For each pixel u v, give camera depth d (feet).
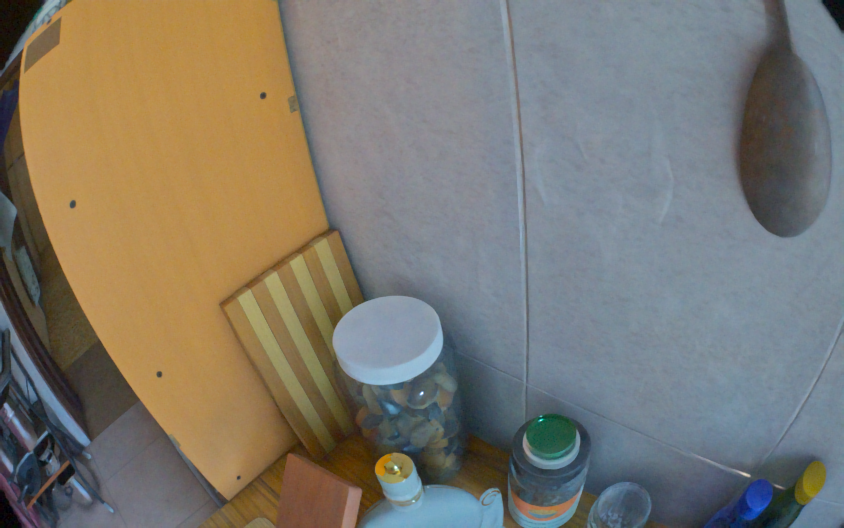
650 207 1.113
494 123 1.298
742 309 1.050
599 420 1.700
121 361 1.505
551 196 1.314
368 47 1.424
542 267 1.488
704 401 1.293
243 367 2.025
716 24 0.703
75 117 1.064
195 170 1.563
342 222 2.122
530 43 1.068
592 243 1.306
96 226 1.290
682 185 1.014
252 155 1.740
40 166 1.000
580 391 1.686
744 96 0.763
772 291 0.952
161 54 1.253
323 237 2.130
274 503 2.113
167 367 1.697
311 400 2.216
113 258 1.385
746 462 1.257
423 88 1.388
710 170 0.935
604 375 1.556
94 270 1.327
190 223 1.620
